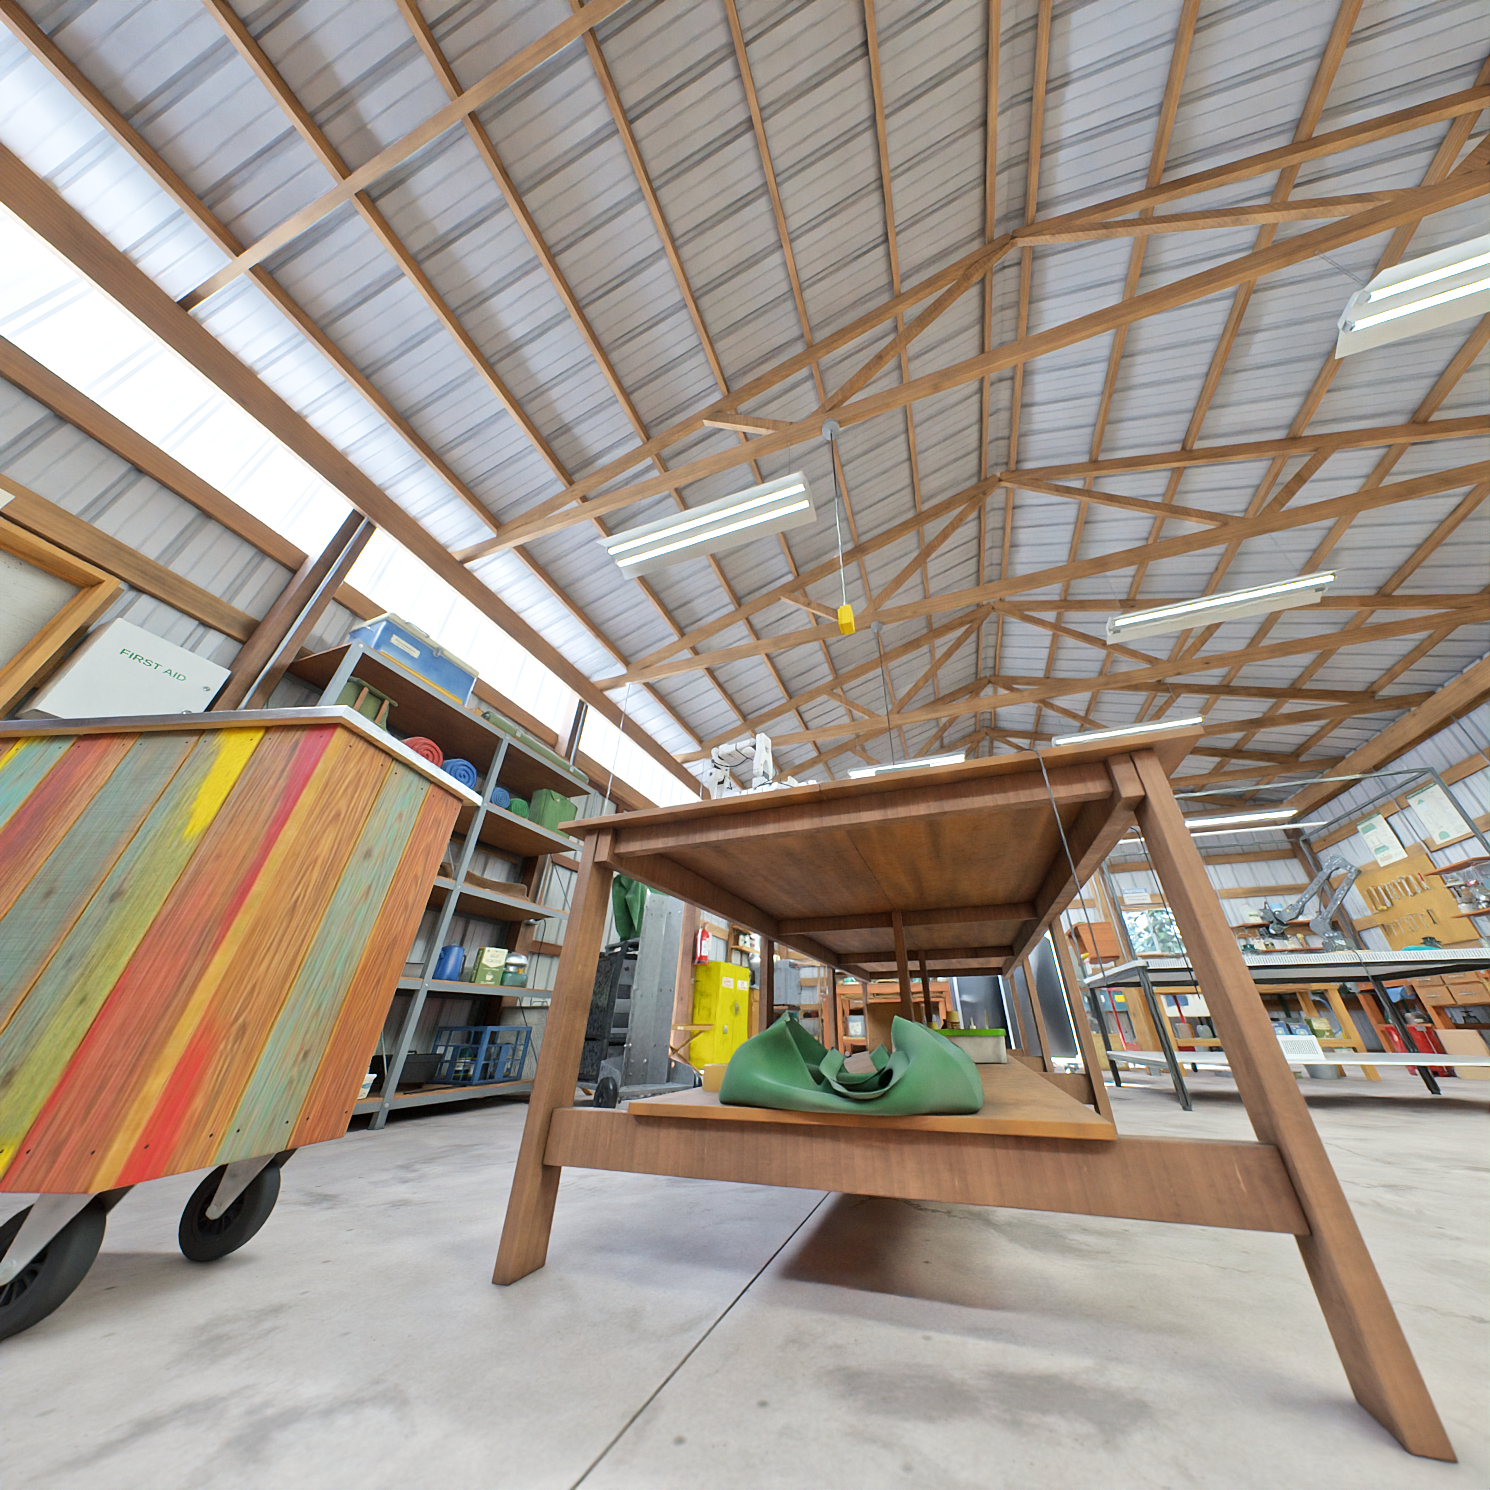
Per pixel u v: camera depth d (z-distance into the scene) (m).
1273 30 2.295
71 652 1.949
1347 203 2.153
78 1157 0.707
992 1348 0.655
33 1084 0.759
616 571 4.118
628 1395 0.573
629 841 1.197
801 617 5.131
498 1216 1.128
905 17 2.369
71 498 1.997
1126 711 6.827
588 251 2.645
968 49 2.495
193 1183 1.382
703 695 5.603
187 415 2.375
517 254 2.577
